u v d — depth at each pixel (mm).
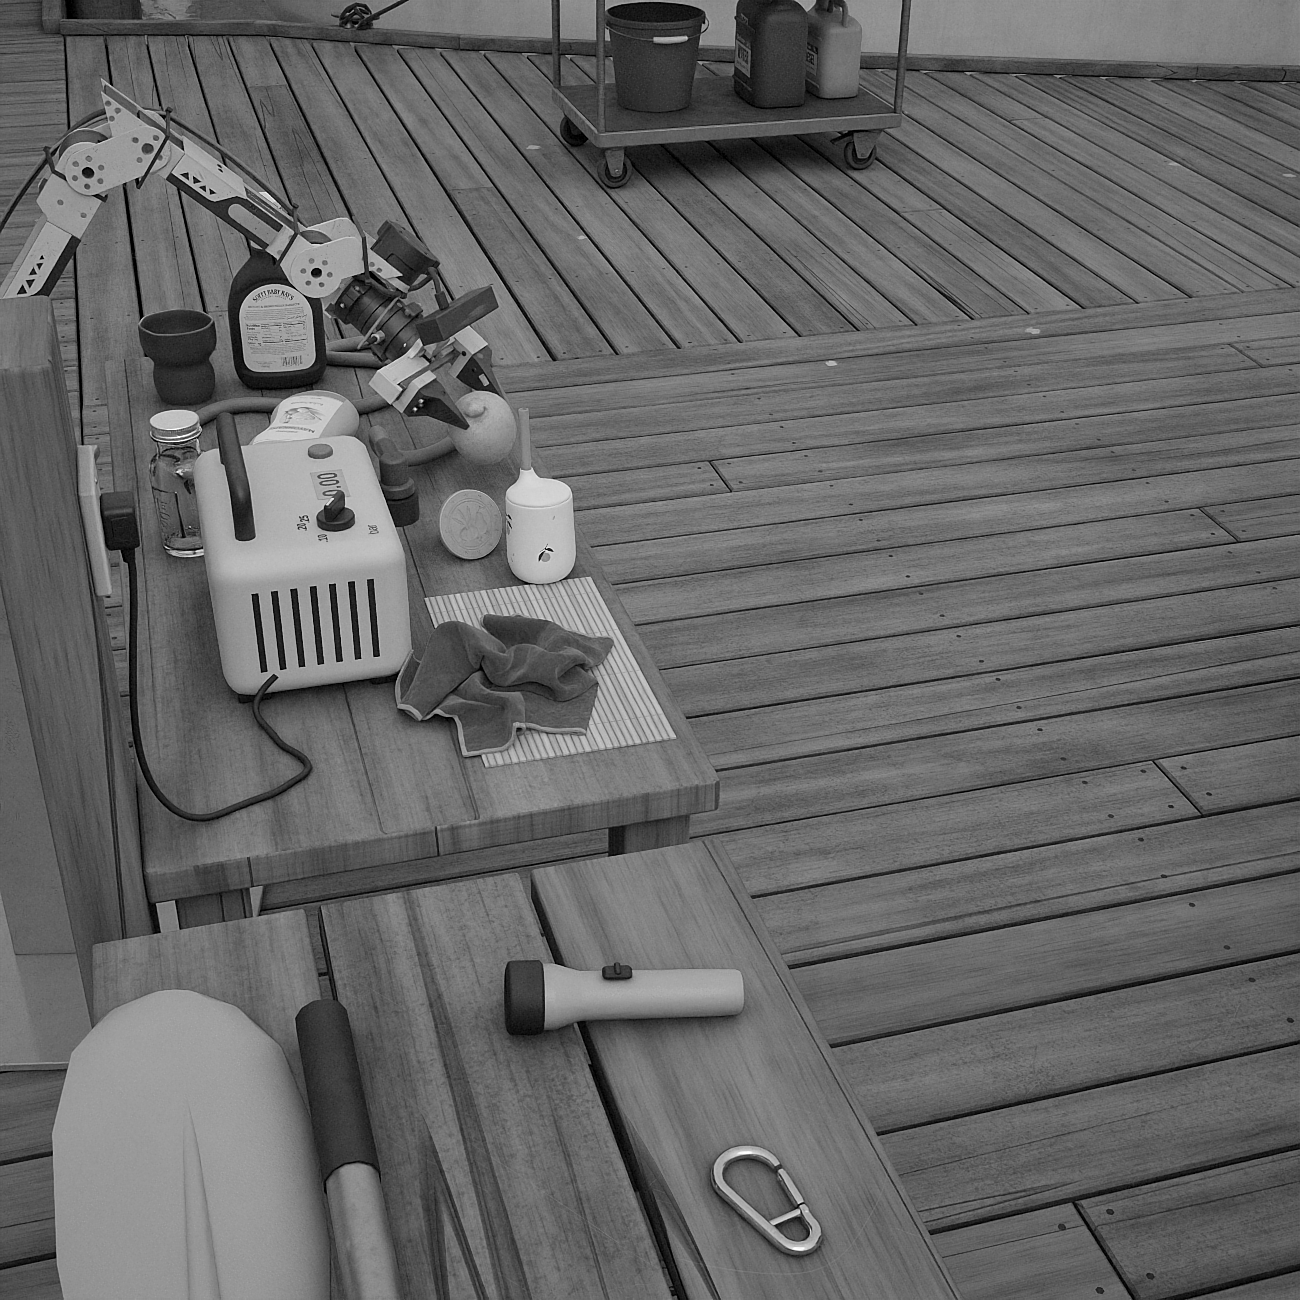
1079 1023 2155
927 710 2745
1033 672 2843
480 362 1974
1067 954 2262
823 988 2203
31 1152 1964
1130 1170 1956
